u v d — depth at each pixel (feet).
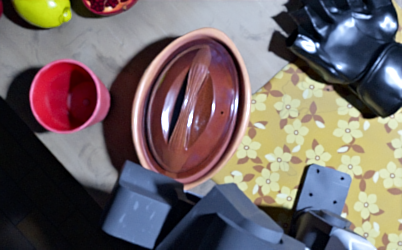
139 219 0.824
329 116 1.875
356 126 1.865
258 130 1.899
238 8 1.912
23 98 1.994
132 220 0.821
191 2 1.930
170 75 1.606
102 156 1.962
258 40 1.904
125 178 0.877
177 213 0.834
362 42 1.709
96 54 1.965
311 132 1.881
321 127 1.878
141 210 0.822
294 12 1.741
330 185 1.838
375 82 1.662
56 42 1.981
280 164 1.892
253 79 1.906
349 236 1.323
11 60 1.999
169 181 0.940
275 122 1.893
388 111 1.703
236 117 1.669
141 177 0.900
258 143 1.900
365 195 1.861
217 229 0.716
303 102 1.884
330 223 1.413
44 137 1.985
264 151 1.898
